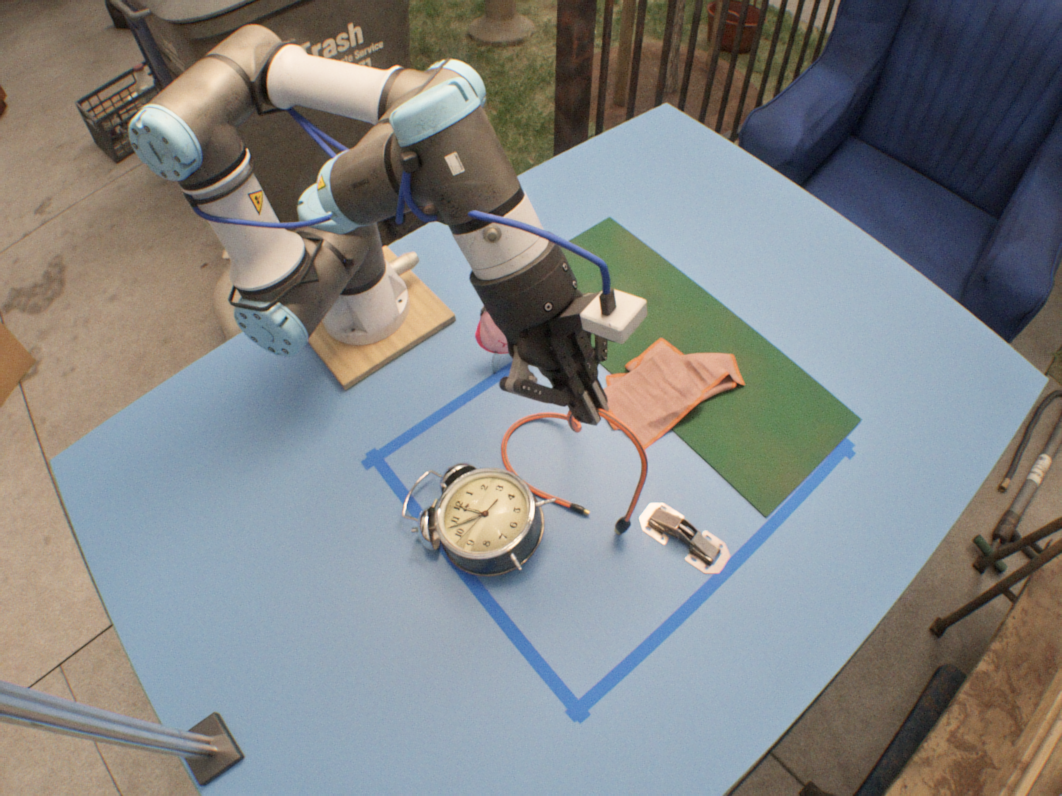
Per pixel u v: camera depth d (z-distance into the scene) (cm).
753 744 62.8
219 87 51.9
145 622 69.1
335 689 66.1
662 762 62.2
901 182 159.6
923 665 137.5
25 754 123.5
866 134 170.5
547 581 72.7
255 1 116.1
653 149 113.7
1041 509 157.6
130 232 216.9
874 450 81.2
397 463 80.6
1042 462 160.5
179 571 72.6
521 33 275.9
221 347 90.4
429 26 285.9
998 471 164.4
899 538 74.6
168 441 82.1
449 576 73.0
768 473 79.3
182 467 80.1
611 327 45.7
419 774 61.6
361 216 50.2
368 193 47.4
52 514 157.8
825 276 97.5
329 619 70.2
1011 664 110.9
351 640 69.0
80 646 139.2
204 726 62.1
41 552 151.7
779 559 73.7
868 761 126.7
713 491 78.4
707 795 60.2
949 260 144.2
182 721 63.3
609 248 99.6
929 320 93.1
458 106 41.1
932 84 148.3
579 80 149.7
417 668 67.5
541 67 266.8
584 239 100.6
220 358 89.3
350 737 63.4
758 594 71.6
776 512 76.8
